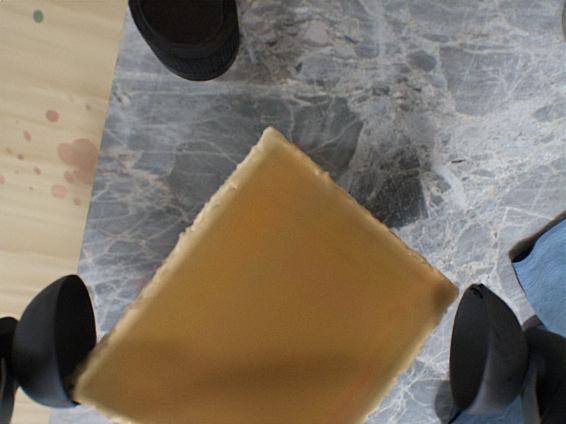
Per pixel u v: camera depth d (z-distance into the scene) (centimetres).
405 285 7.8
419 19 11.4
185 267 6.6
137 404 6.9
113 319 11.2
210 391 7.2
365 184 12.2
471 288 8.7
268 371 7.4
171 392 7.0
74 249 10.9
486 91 12.5
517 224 13.9
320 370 7.7
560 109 13.3
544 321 14.0
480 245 13.7
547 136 13.4
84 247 10.6
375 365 8.0
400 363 8.1
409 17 11.4
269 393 7.5
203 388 7.1
